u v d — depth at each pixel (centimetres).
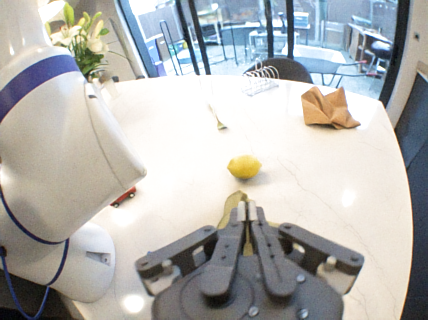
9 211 9.3
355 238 22.4
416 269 44.5
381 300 13.1
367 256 19.6
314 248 7.5
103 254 28.2
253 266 7.3
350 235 23.1
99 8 174.3
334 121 40.1
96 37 47.5
